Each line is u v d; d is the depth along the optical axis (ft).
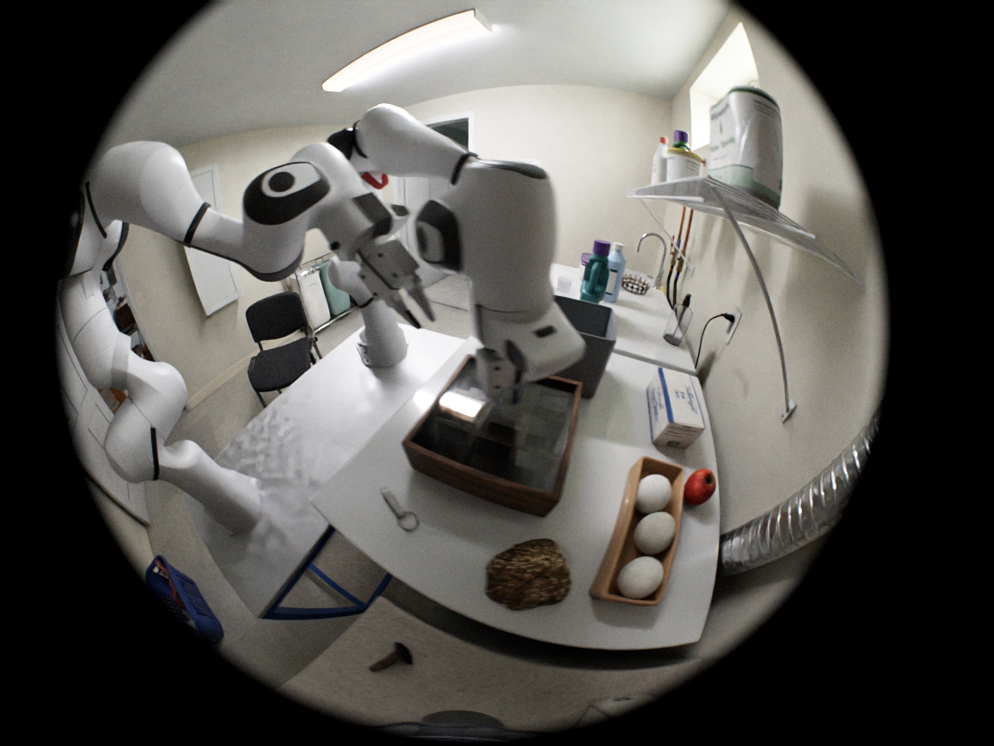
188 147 2.170
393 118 0.949
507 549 0.818
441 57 3.000
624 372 1.832
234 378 5.575
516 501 0.929
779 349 0.569
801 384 0.503
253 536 0.825
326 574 2.049
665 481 0.808
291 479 1.351
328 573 2.077
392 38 2.055
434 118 5.922
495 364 0.898
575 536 0.834
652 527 0.645
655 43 1.213
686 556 0.530
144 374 0.433
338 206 0.813
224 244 0.698
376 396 2.222
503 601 0.564
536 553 0.713
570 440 1.047
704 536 0.575
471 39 2.343
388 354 2.553
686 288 3.028
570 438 1.057
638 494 0.847
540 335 0.702
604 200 5.189
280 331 4.827
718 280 1.979
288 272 0.955
